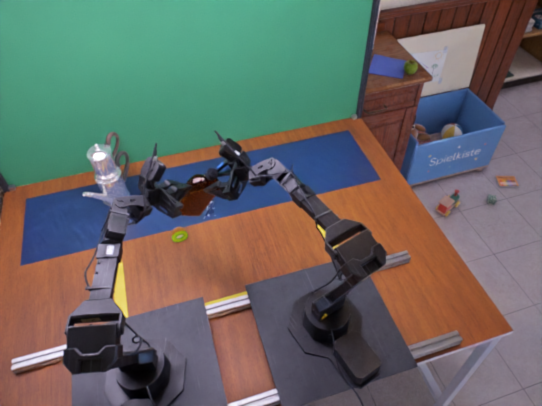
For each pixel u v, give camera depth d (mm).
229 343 1311
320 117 1975
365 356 1190
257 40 1625
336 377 1206
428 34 2653
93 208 1673
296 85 1816
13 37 1374
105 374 1218
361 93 1922
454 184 2936
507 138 3243
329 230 992
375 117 2303
